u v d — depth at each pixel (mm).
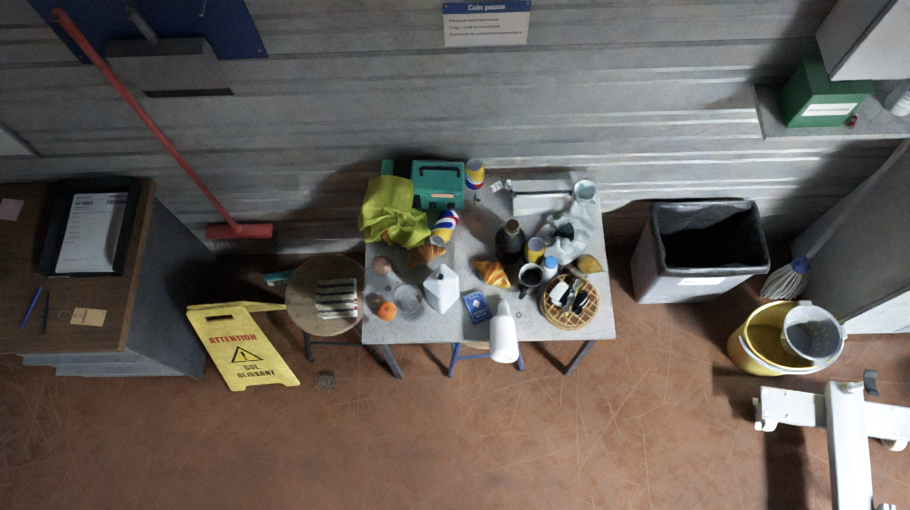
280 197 2346
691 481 2431
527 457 2486
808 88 1559
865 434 2289
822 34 1518
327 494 2456
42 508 2469
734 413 2526
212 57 1551
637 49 1603
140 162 2094
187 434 2564
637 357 2628
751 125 1936
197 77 1600
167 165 2115
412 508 2426
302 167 2140
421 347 2675
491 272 1939
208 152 2045
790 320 2450
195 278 2580
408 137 1974
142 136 1948
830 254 2488
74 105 1792
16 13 1456
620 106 1834
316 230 2632
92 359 2172
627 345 2649
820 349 2408
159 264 2278
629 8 1469
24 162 2083
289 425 2565
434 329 1933
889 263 2142
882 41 1365
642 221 2591
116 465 2524
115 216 2120
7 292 2028
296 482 2477
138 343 2118
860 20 1372
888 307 2227
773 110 1701
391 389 2609
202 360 2629
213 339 2280
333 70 1665
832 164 2168
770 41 1589
